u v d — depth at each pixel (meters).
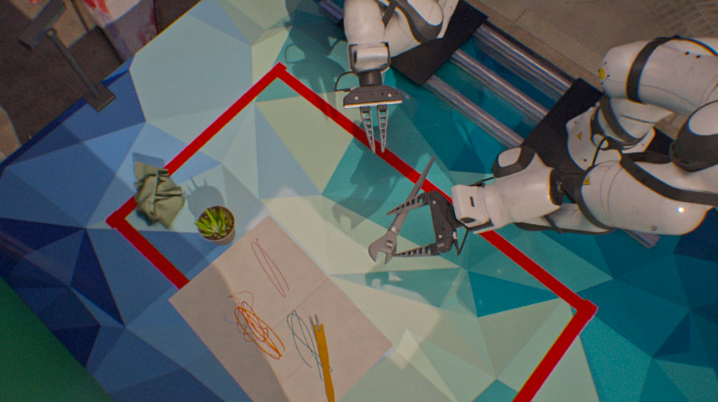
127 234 1.323
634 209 0.843
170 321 1.248
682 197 0.791
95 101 1.443
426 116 1.444
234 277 1.285
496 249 1.312
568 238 1.323
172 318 1.251
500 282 1.283
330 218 1.340
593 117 1.257
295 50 1.518
